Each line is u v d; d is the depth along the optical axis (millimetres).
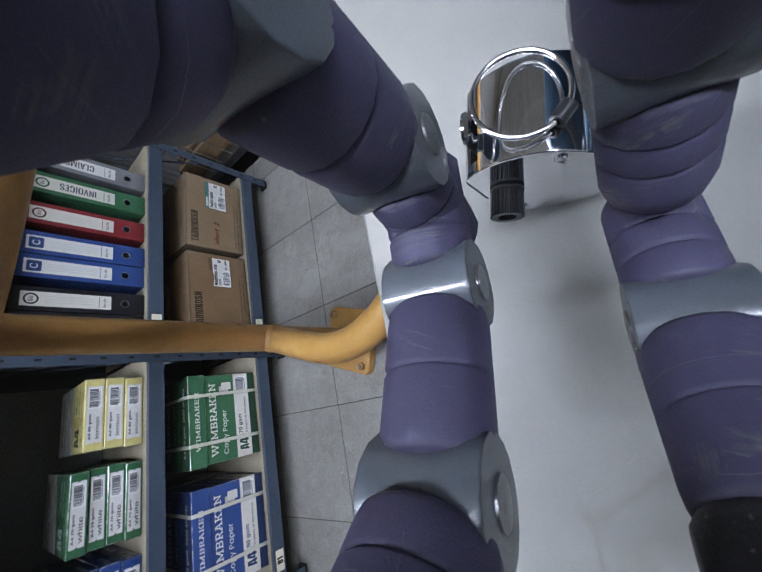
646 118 53
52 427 1360
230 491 1313
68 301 1144
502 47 162
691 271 66
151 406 1186
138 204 1408
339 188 61
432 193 71
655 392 60
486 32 168
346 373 1377
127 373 1342
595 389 125
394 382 66
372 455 62
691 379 55
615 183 67
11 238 331
